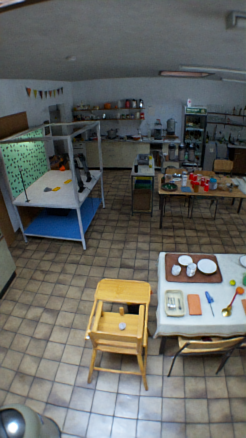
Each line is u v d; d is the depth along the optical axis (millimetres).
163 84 5392
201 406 1436
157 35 1279
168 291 1694
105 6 780
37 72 2814
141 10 836
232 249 3190
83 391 1602
